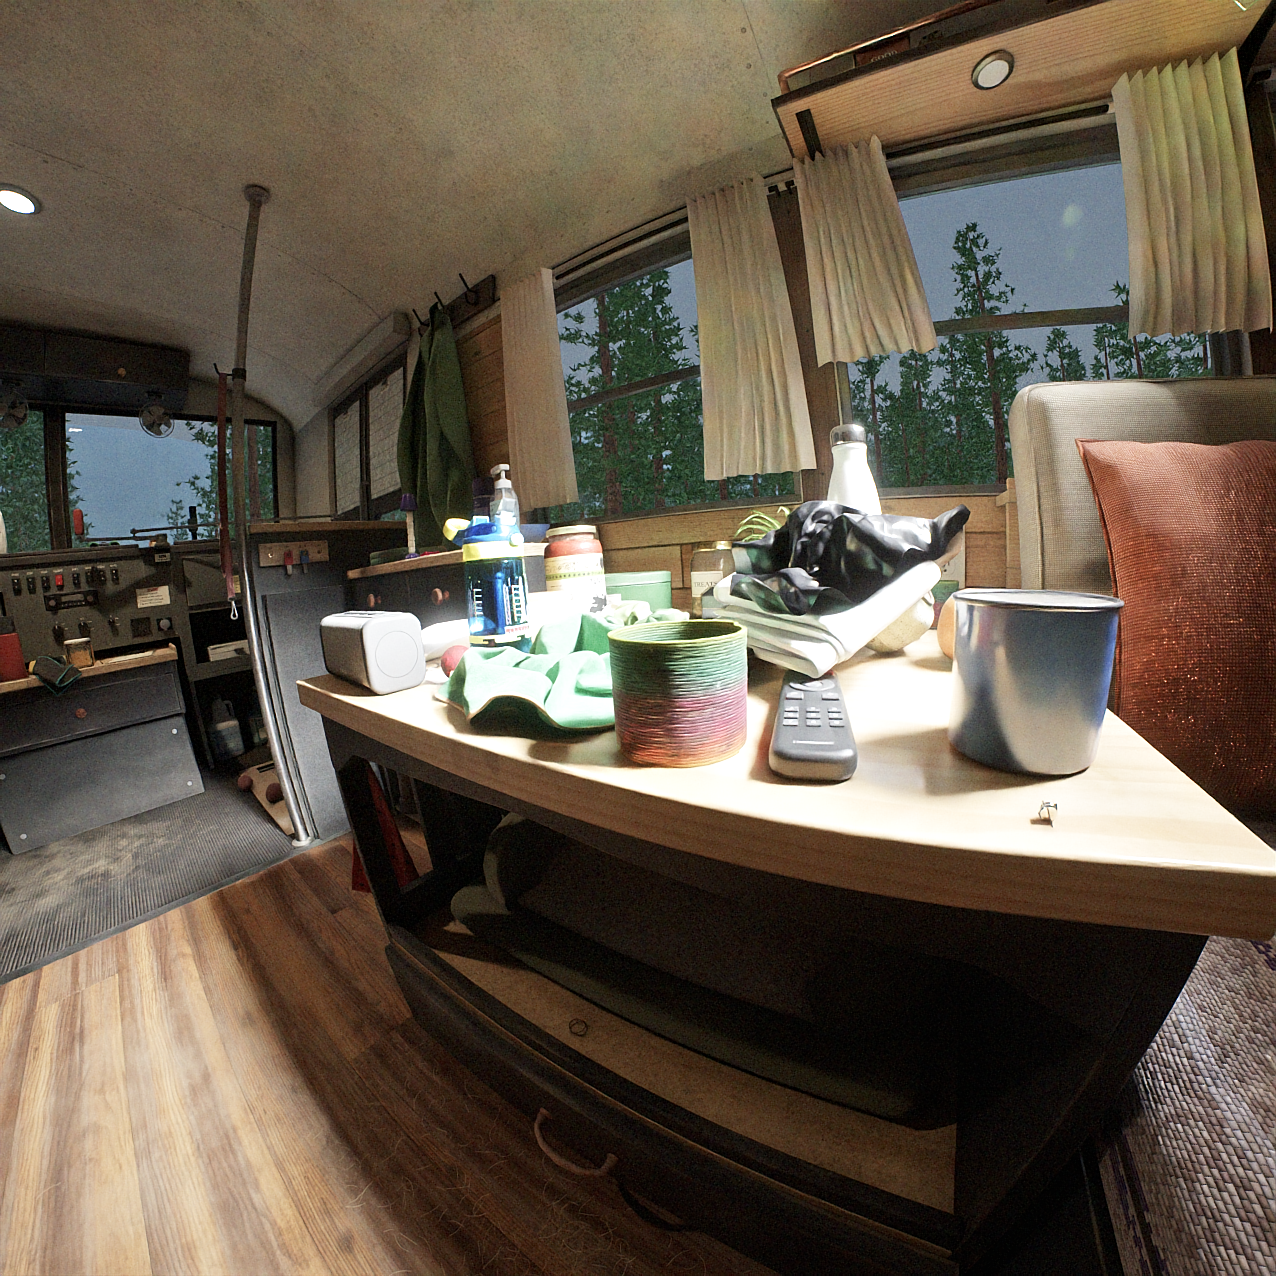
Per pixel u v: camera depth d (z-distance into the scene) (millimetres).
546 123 707
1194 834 98
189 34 375
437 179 840
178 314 1117
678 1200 279
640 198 818
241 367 848
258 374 1626
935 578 300
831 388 717
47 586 965
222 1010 505
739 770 212
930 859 137
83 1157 243
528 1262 258
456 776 325
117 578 1173
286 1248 232
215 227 822
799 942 417
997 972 142
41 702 836
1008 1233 155
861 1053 301
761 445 786
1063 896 111
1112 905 101
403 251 1068
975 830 136
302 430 1963
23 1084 286
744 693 234
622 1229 293
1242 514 240
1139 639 300
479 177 843
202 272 969
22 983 421
